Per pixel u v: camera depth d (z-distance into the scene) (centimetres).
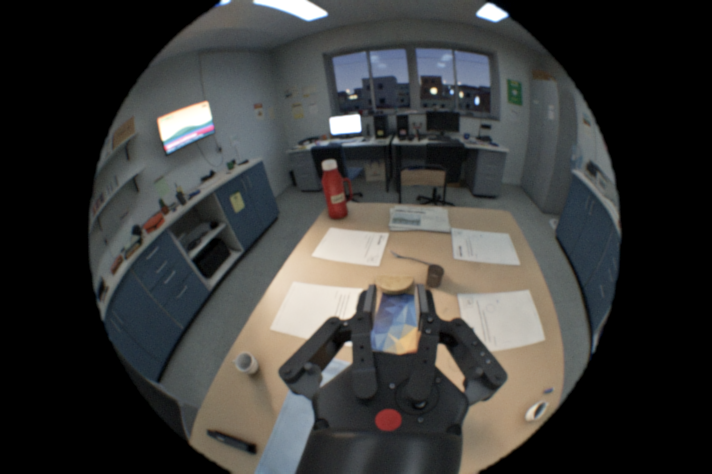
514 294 54.6
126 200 99.8
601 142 54.7
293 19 147.6
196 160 181.6
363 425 6.6
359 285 69.9
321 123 318.6
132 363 52.7
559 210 192.9
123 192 94.3
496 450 16.2
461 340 10.3
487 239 78.9
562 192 177.0
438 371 8.9
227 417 32.8
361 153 327.0
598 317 53.8
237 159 245.5
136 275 86.3
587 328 68.9
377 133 263.0
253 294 167.4
